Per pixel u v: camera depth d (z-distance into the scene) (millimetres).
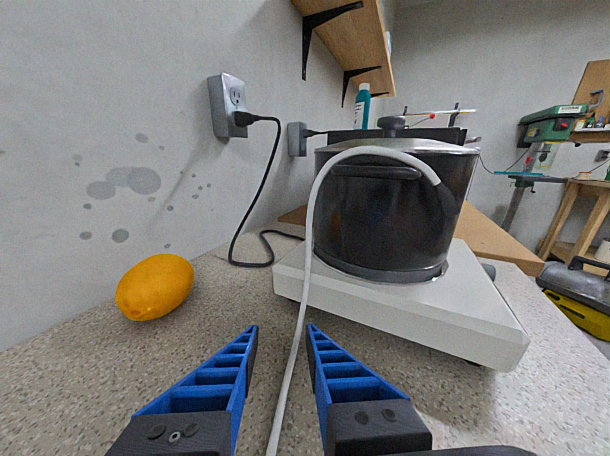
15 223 212
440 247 220
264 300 287
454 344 187
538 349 219
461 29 2047
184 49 335
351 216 216
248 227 557
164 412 75
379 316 213
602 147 1887
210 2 360
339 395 84
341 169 169
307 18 626
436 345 195
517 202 2034
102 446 141
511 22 1893
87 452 138
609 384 185
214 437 60
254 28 461
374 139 216
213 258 397
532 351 217
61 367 192
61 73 223
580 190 1922
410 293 210
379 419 67
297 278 246
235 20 413
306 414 162
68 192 243
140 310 218
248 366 97
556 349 219
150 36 290
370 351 215
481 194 2390
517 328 169
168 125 332
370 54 855
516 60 1953
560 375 193
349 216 217
